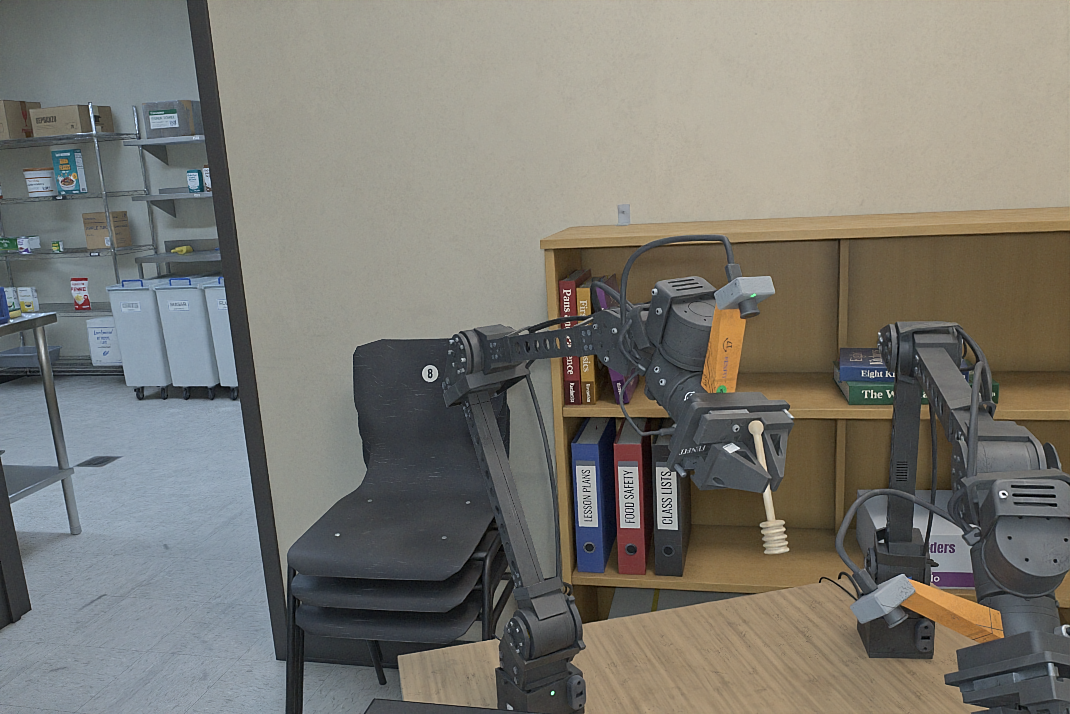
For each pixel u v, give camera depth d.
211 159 2.217
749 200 1.966
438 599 1.764
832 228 1.623
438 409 2.145
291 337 2.294
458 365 1.242
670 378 0.810
